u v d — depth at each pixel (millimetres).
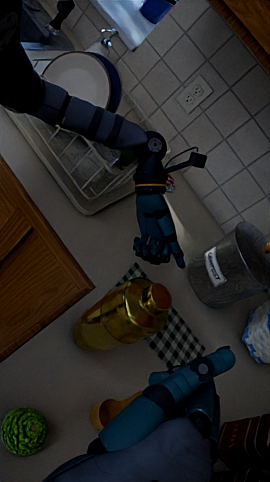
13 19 335
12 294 1015
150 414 202
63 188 840
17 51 432
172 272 960
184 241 1063
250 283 872
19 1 328
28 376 588
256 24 679
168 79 1141
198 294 971
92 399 641
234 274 882
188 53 1074
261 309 1033
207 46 1037
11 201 828
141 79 1189
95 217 874
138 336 568
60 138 923
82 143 971
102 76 828
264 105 1019
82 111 617
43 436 501
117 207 944
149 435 194
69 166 894
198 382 224
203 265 954
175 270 972
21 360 594
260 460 692
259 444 680
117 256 859
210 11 991
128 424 196
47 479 177
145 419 198
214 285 929
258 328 956
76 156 925
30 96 575
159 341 810
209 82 1077
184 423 201
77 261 775
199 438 197
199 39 1040
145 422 197
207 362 232
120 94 862
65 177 867
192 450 192
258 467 709
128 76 1209
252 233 917
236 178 1149
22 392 569
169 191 1133
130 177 941
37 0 1208
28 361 601
